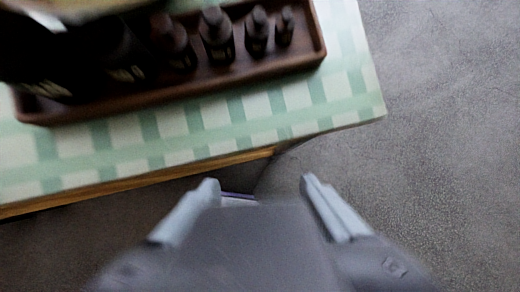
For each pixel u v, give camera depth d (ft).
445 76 3.439
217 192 0.438
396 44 3.472
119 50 0.439
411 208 3.168
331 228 0.243
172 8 0.625
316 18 0.571
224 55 0.541
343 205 0.288
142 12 0.619
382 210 3.145
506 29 3.560
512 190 3.263
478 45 3.517
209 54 0.549
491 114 3.392
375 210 3.140
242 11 0.598
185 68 0.554
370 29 3.485
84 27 0.388
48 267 2.865
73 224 2.934
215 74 0.588
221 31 0.492
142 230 2.959
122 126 0.578
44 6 0.294
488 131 3.358
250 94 0.606
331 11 0.648
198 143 0.582
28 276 2.846
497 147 3.333
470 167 3.280
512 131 3.371
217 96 0.601
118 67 0.465
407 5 3.555
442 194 3.214
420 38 3.499
